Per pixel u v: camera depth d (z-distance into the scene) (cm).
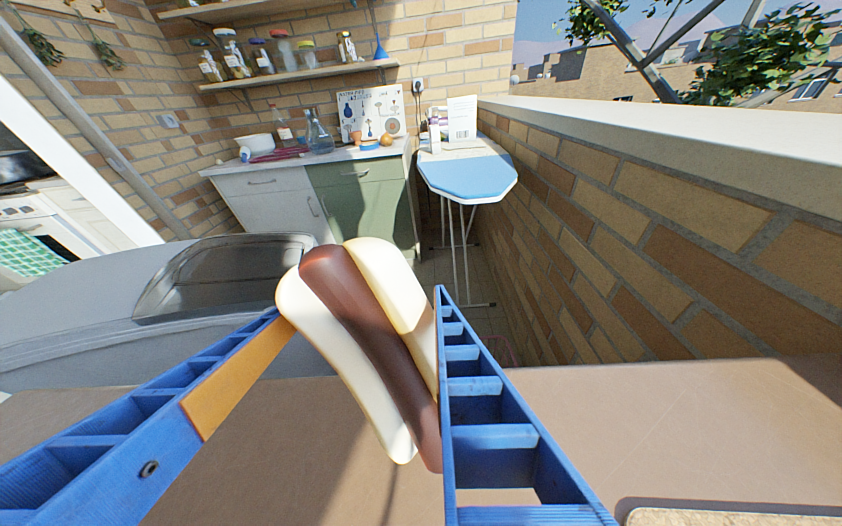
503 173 66.1
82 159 98.8
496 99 125.0
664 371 17.8
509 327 119.5
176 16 113.5
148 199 116.4
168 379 7.3
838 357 17.3
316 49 135.3
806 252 20.7
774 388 16.2
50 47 88.3
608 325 46.8
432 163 83.5
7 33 78.7
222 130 161.8
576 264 55.9
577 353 59.2
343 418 17.5
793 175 20.0
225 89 142.8
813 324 20.6
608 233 44.9
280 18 127.2
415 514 13.2
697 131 29.6
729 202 25.8
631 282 40.1
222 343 8.7
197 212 142.7
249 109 154.1
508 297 117.1
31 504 5.1
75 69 97.6
